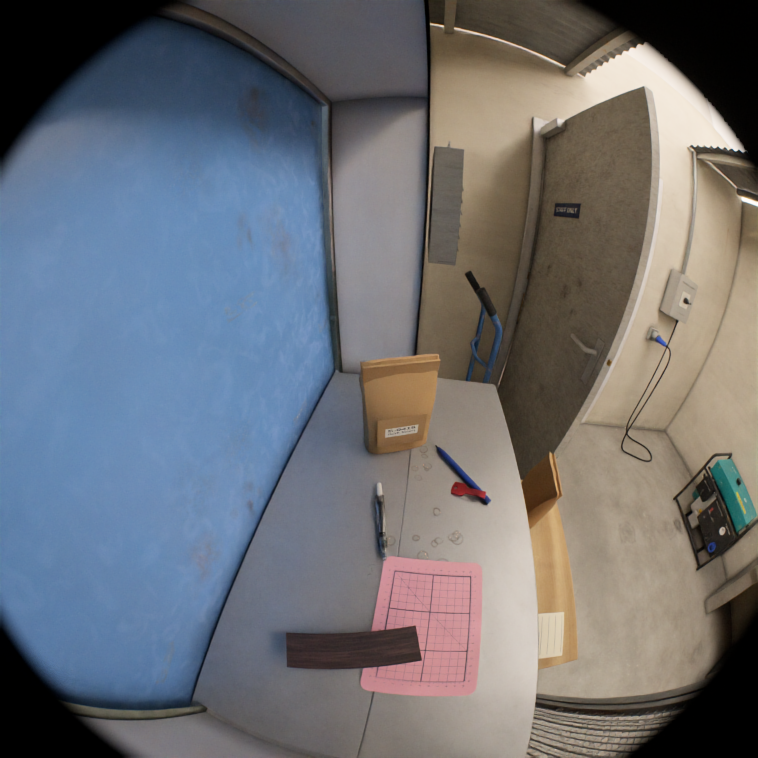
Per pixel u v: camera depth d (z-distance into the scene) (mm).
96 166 53
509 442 458
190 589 182
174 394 185
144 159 87
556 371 1008
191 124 105
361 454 442
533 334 1271
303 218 362
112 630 72
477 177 1048
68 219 54
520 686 140
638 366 1439
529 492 496
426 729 115
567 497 1338
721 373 911
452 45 493
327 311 553
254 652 185
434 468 418
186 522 196
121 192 84
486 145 914
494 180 1035
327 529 332
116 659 57
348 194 401
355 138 328
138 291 131
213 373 235
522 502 355
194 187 147
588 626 675
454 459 431
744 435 572
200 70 68
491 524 331
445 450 448
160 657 105
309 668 162
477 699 139
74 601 52
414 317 538
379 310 542
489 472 406
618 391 1620
